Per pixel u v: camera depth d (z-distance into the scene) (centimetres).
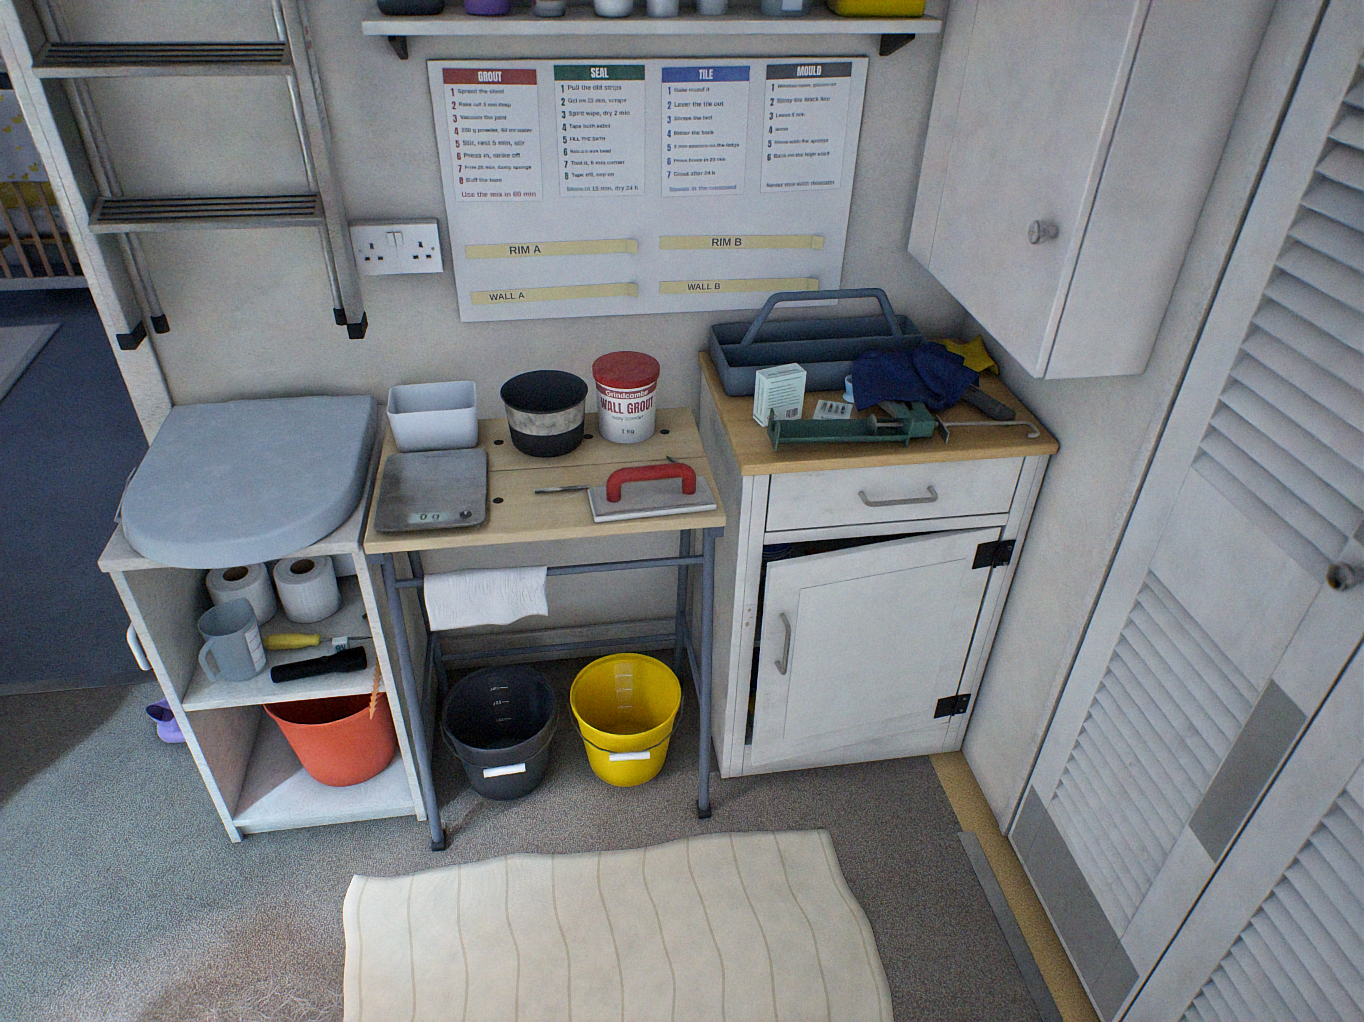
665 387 187.0
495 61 146.1
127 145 146.2
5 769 196.0
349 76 145.3
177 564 136.2
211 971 162.1
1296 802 110.8
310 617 175.8
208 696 161.2
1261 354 111.5
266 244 158.4
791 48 152.9
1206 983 130.1
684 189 162.6
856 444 153.8
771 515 157.0
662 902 174.2
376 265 160.0
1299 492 107.1
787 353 172.4
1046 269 125.2
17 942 165.6
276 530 137.7
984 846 185.5
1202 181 116.6
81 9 134.8
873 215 172.2
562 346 178.1
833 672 177.4
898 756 202.8
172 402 171.9
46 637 228.3
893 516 161.4
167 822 186.3
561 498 149.8
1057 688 162.3
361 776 185.4
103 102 142.2
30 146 336.6
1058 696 162.9
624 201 162.3
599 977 162.5
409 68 145.9
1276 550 111.0
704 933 169.4
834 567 160.9
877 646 176.5
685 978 162.6
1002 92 133.2
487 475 154.8
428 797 175.9
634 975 162.9
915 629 176.7
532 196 159.2
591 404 186.6
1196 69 108.0
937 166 156.5
